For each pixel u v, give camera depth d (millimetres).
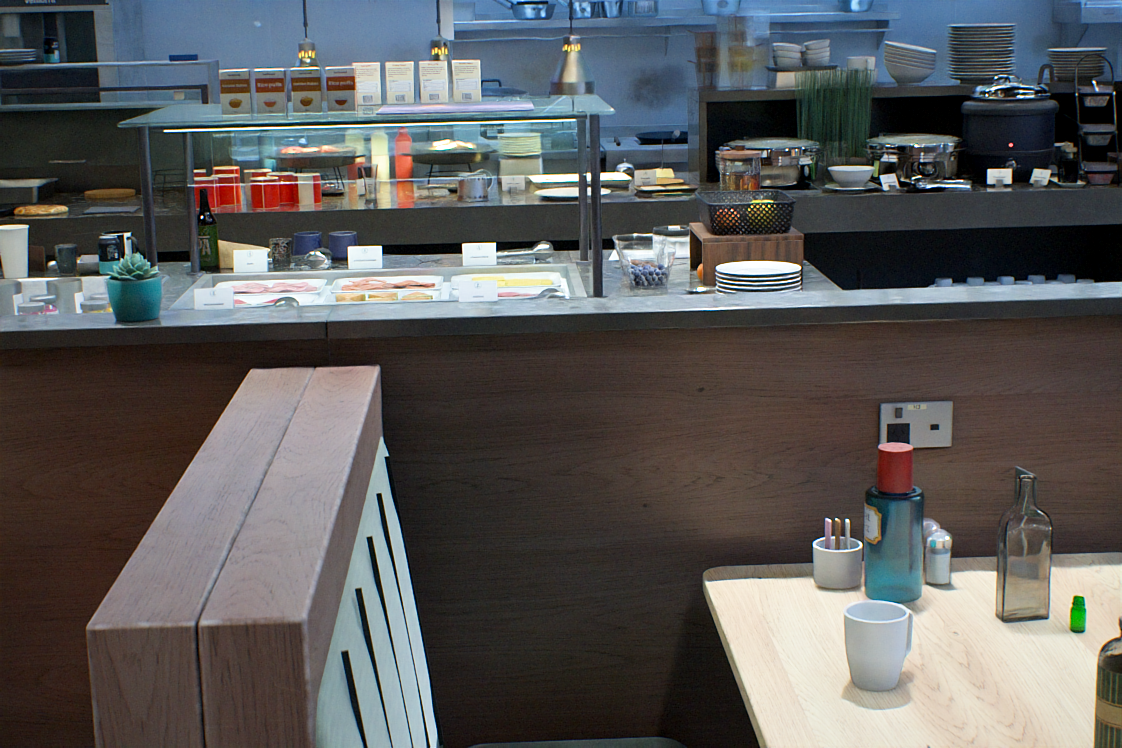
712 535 2850
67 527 2804
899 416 2810
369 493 2407
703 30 9360
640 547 2849
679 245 4875
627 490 2829
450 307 2818
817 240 6769
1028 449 2842
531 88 9385
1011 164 6513
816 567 2708
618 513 2836
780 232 4425
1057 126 7260
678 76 9404
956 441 2835
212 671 1623
